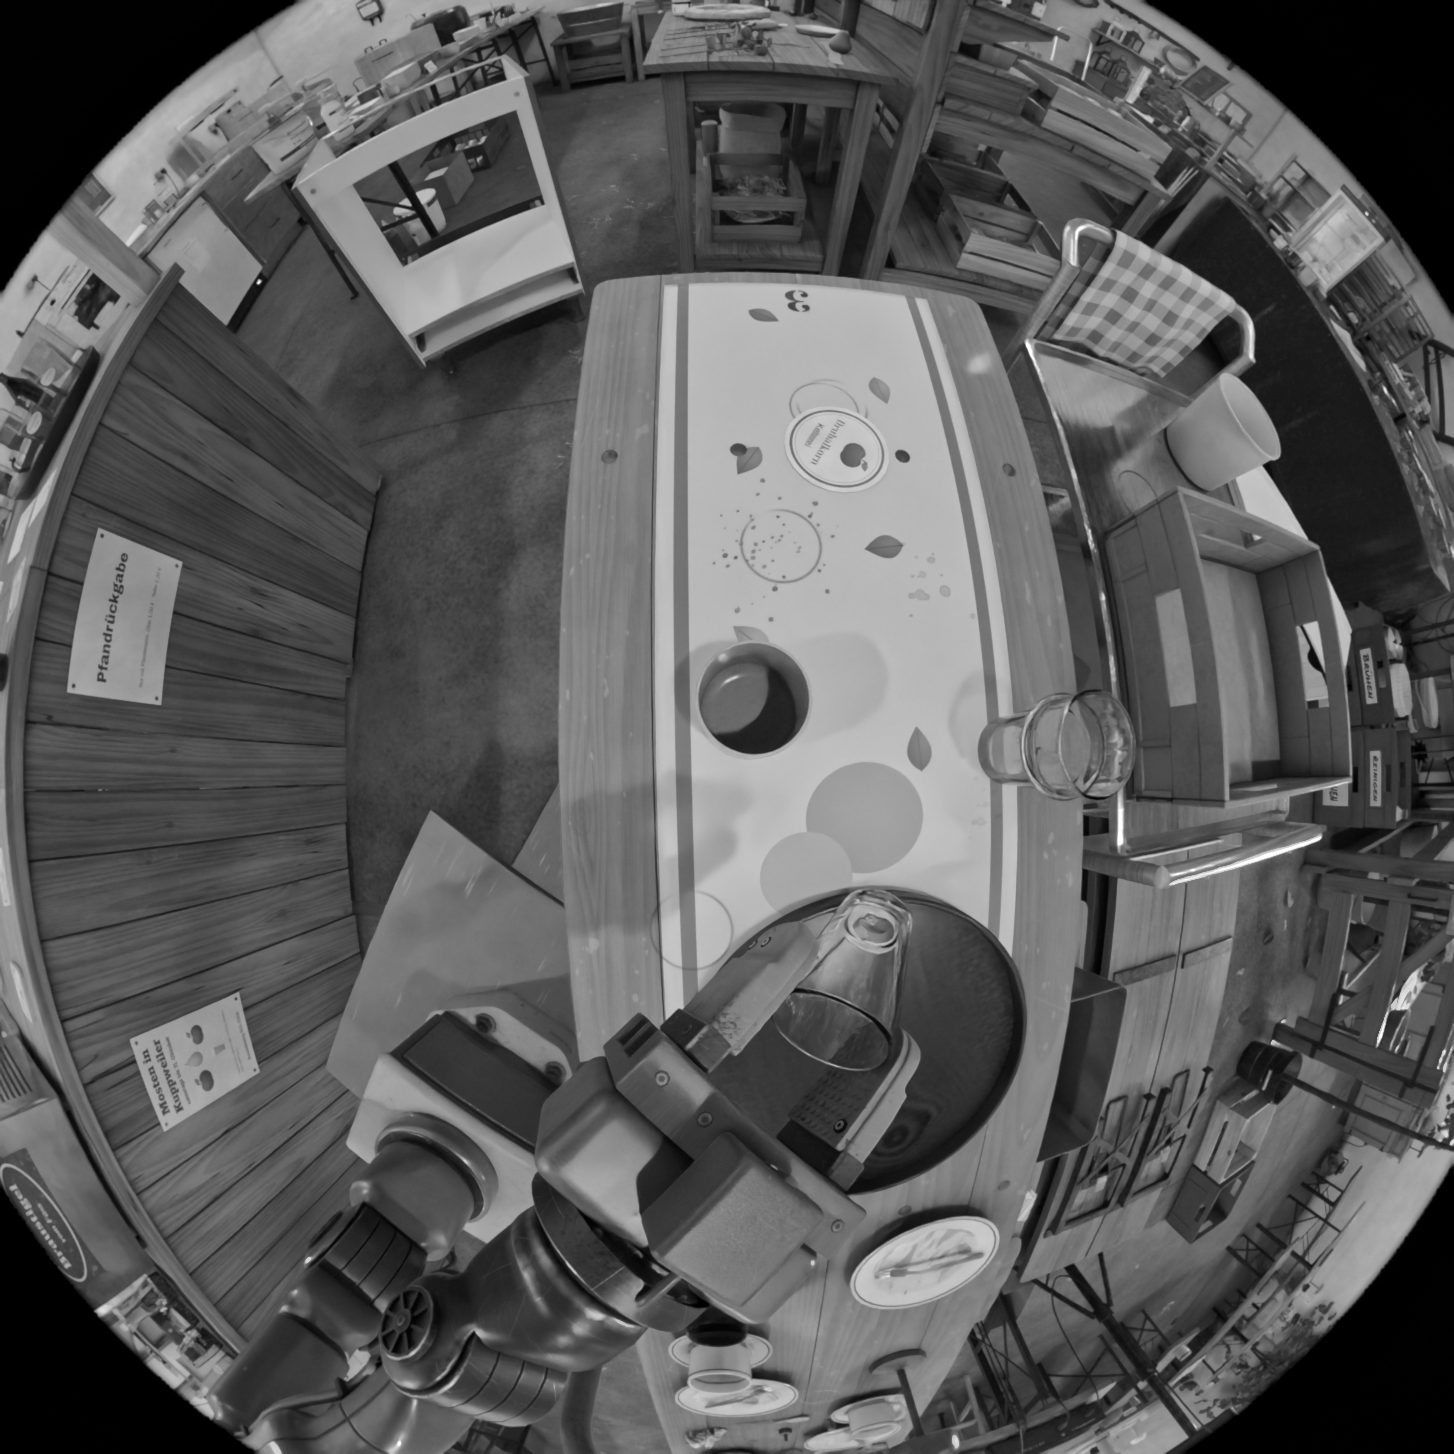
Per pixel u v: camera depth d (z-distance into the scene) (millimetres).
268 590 814
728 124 834
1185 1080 744
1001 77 345
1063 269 306
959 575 391
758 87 517
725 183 983
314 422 855
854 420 399
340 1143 801
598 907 375
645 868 377
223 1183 416
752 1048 361
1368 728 991
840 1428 299
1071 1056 607
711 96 546
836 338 409
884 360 407
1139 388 421
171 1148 341
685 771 382
